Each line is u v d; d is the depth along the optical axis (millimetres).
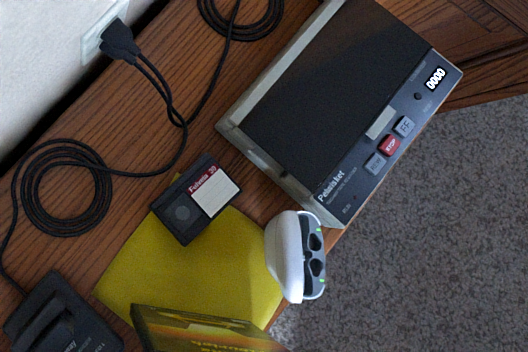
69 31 466
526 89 794
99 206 625
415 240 1196
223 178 618
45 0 351
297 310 1156
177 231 603
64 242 619
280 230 527
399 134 601
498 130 1262
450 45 842
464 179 1232
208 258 615
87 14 473
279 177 612
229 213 628
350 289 1168
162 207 609
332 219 581
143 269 611
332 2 634
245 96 612
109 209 629
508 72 795
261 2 698
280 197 635
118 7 532
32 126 673
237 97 665
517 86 803
